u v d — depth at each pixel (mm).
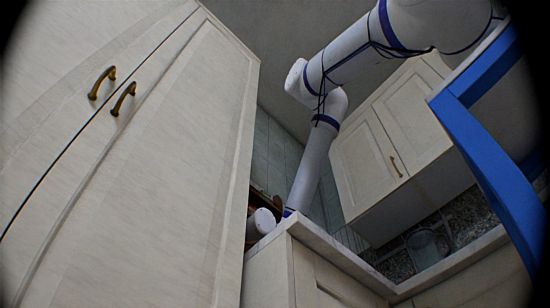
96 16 676
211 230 589
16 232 316
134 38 765
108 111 547
